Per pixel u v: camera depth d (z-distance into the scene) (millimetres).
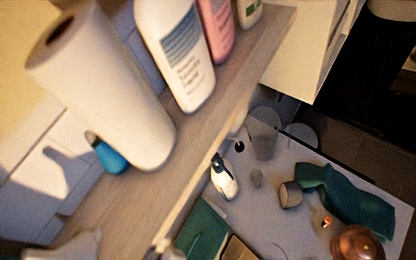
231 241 630
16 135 279
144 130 279
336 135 1547
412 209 536
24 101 273
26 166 297
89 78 200
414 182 1237
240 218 699
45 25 262
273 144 777
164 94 440
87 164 372
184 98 342
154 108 292
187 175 319
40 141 299
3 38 237
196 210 682
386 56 1106
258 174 746
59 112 311
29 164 299
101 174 401
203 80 342
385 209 525
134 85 248
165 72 302
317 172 615
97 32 195
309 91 608
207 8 324
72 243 305
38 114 291
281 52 589
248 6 391
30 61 195
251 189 730
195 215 674
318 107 1698
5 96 256
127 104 243
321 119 1652
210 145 328
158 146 313
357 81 1320
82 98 209
